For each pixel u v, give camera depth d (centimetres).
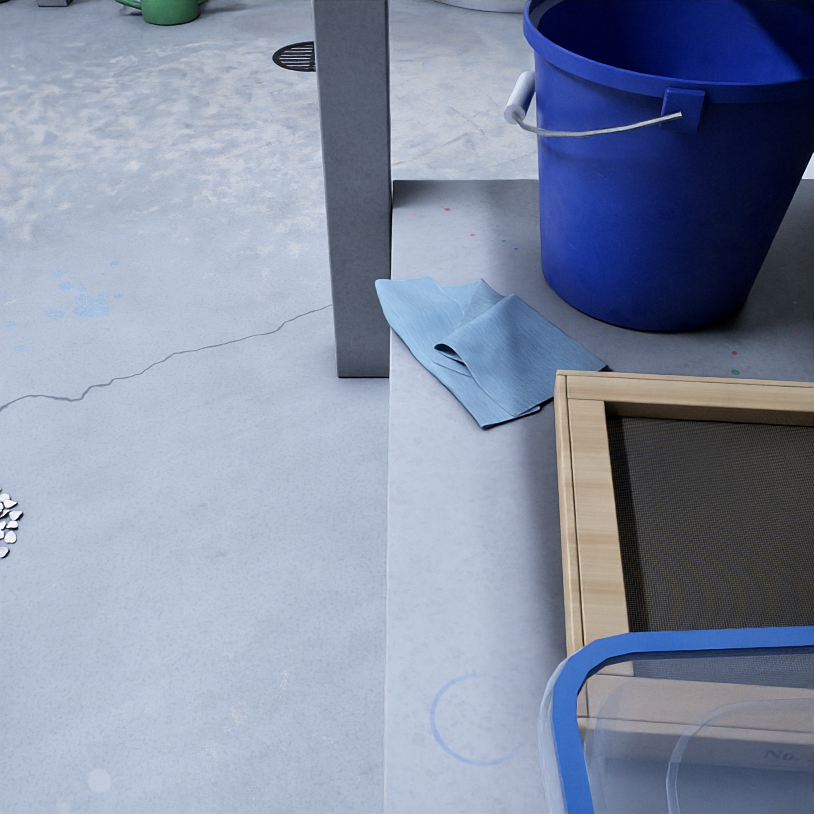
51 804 63.7
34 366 99.4
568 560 49.2
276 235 119.1
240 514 83.6
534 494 58.1
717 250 64.6
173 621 75.0
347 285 89.9
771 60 70.4
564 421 57.3
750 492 54.7
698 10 71.9
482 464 60.0
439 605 51.8
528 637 50.2
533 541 55.2
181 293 109.5
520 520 56.5
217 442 90.6
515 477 59.2
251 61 162.5
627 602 48.8
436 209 84.4
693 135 57.6
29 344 102.3
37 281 111.5
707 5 71.5
